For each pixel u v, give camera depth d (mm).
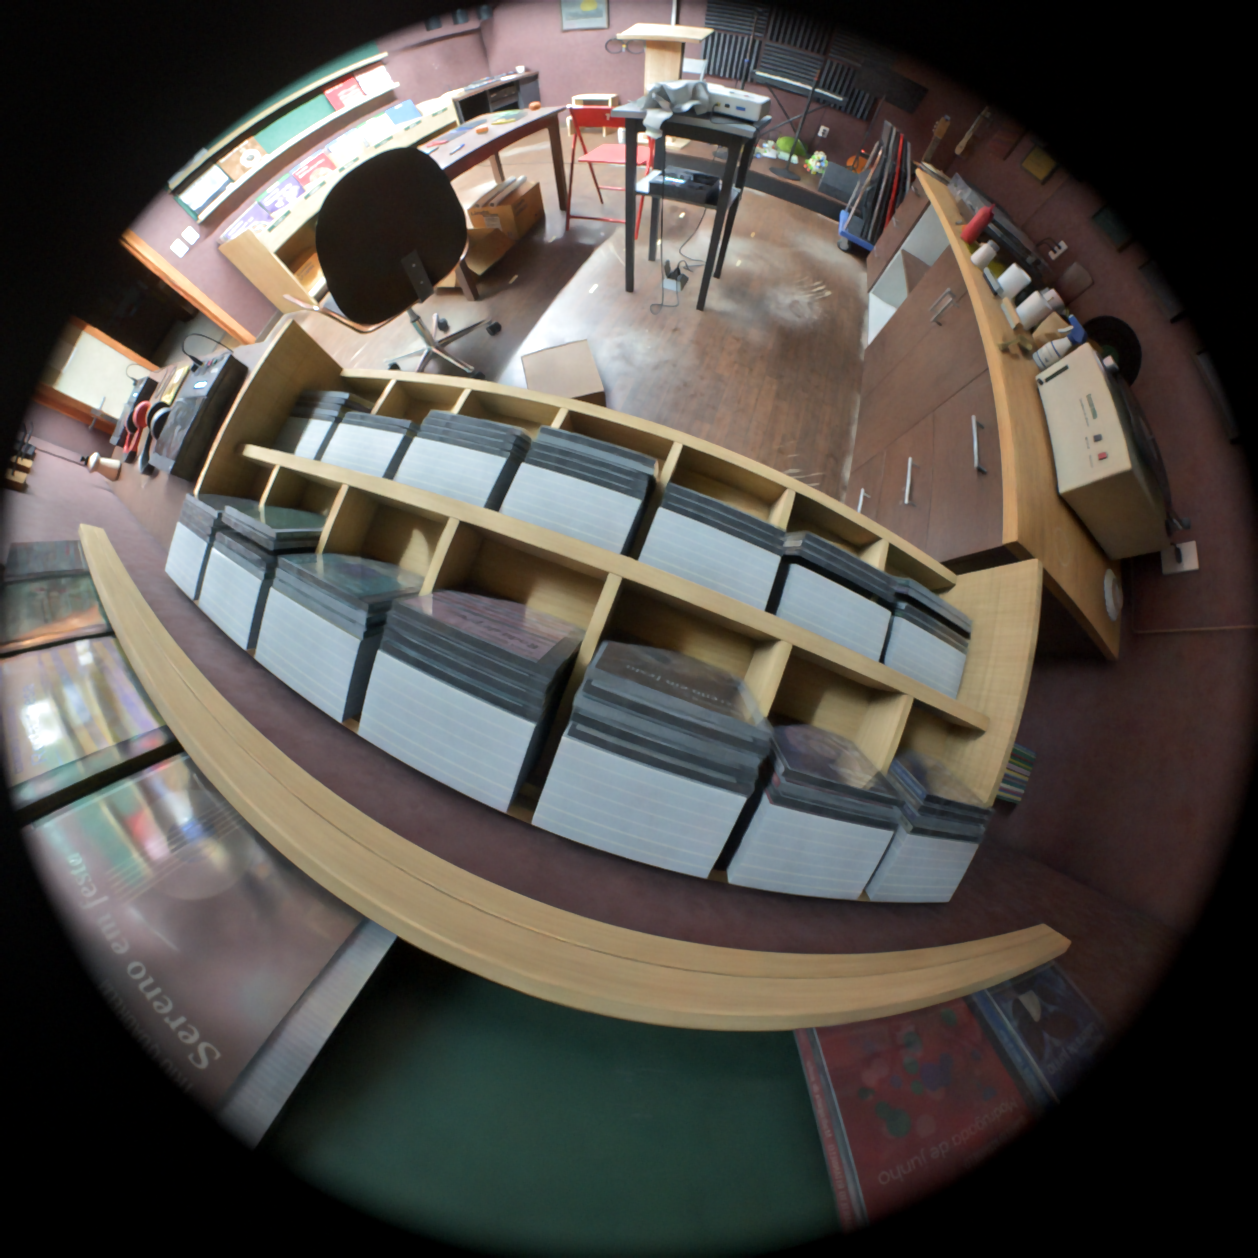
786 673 367
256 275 819
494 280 1285
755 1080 71
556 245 1298
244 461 335
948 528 587
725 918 213
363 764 231
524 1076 61
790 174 1147
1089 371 222
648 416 1256
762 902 243
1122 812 248
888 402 934
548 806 241
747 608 306
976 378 492
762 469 434
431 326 1271
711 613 316
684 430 1256
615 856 263
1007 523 402
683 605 332
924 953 115
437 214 512
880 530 433
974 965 94
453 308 1277
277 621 244
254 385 287
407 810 209
